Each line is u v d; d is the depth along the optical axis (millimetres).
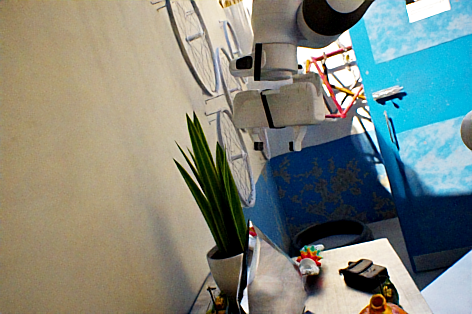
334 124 3153
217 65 1839
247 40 3181
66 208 603
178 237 995
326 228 3271
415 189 2153
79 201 640
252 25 647
